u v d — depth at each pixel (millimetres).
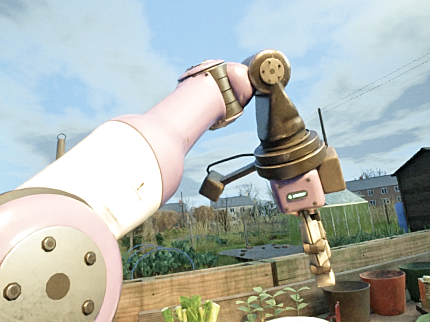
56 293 85
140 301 811
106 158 126
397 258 1147
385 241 1148
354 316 731
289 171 251
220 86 235
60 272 87
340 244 6614
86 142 135
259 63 236
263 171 267
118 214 117
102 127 147
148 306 814
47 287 83
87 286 94
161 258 8301
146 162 137
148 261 8136
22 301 77
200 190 315
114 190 119
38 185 107
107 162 124
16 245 79
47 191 97
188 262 8017
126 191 123
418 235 1216
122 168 126
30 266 80
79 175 115
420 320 626
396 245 1162
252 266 943
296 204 263
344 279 960
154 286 833
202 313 601
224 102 238
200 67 232
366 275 926
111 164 125
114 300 104
